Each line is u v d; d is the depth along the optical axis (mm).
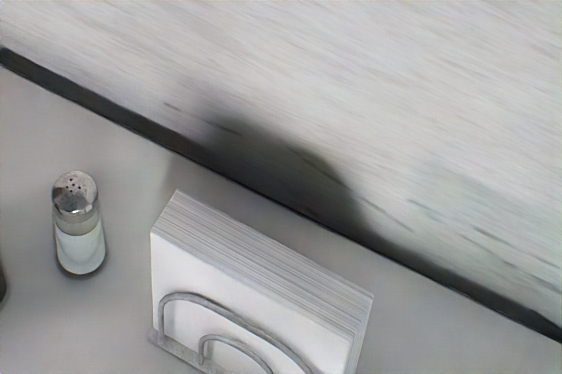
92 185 878
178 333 897
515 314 973
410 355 919
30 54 1036
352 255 959
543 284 928
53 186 877
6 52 1052
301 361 818
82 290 929
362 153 917
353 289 798
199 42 914
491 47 775
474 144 849
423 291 947
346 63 852
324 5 820
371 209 963
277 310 796
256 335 819
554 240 883
